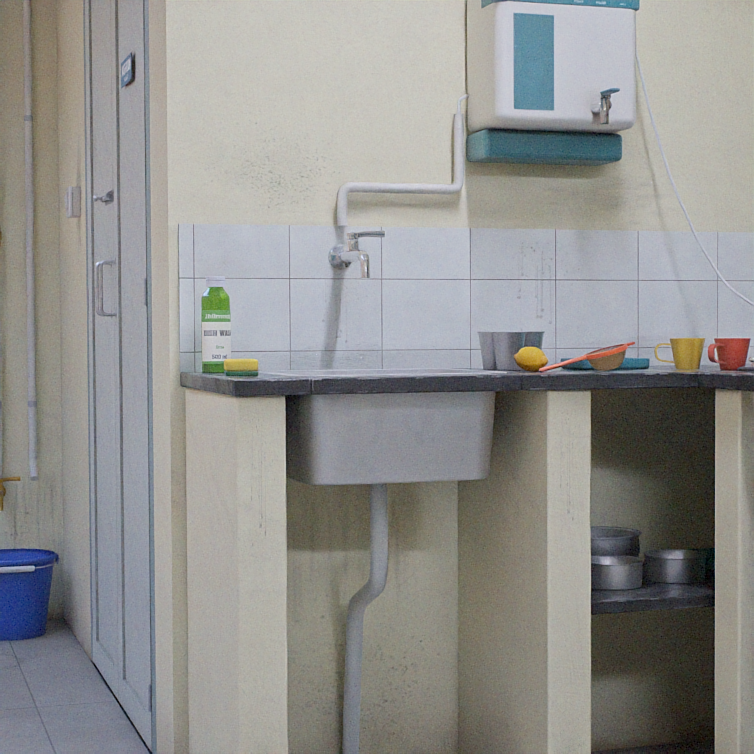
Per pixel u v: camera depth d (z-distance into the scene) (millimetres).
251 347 3174
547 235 3369
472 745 3265
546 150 3241
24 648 4601
